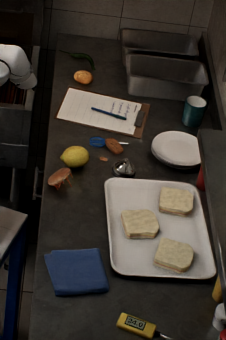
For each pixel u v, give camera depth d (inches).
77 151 101.45
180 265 89.81
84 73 119.17
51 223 94.05
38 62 125.26
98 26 130.90
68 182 100.53
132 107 115.92
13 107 111.90
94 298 85.64
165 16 129.83
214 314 84.44
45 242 91.36
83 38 130.46
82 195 98.92
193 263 91.92
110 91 118.87
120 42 131.20
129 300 86.14
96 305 84.89
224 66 115.52
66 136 108.26
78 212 96.29
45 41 132.61
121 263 90.22
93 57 126.07
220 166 73.69
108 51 128.27
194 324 84.76
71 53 125.09
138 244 93.12
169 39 128.34
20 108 111.95
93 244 92.25
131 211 95.97
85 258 89.11
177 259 90.54
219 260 64.12
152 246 93.20
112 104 115.79
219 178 72.21
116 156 106.31
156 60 121.25
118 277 88.63
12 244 97.69
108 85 120.12
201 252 93.59
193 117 113.09
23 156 117.12
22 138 114.99
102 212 96.93
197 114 112.76
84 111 113.31
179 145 108.70
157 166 105.87
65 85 118.38
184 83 116.44
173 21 130.43
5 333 113.95
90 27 131.01
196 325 84.69
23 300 130.05
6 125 113.48
